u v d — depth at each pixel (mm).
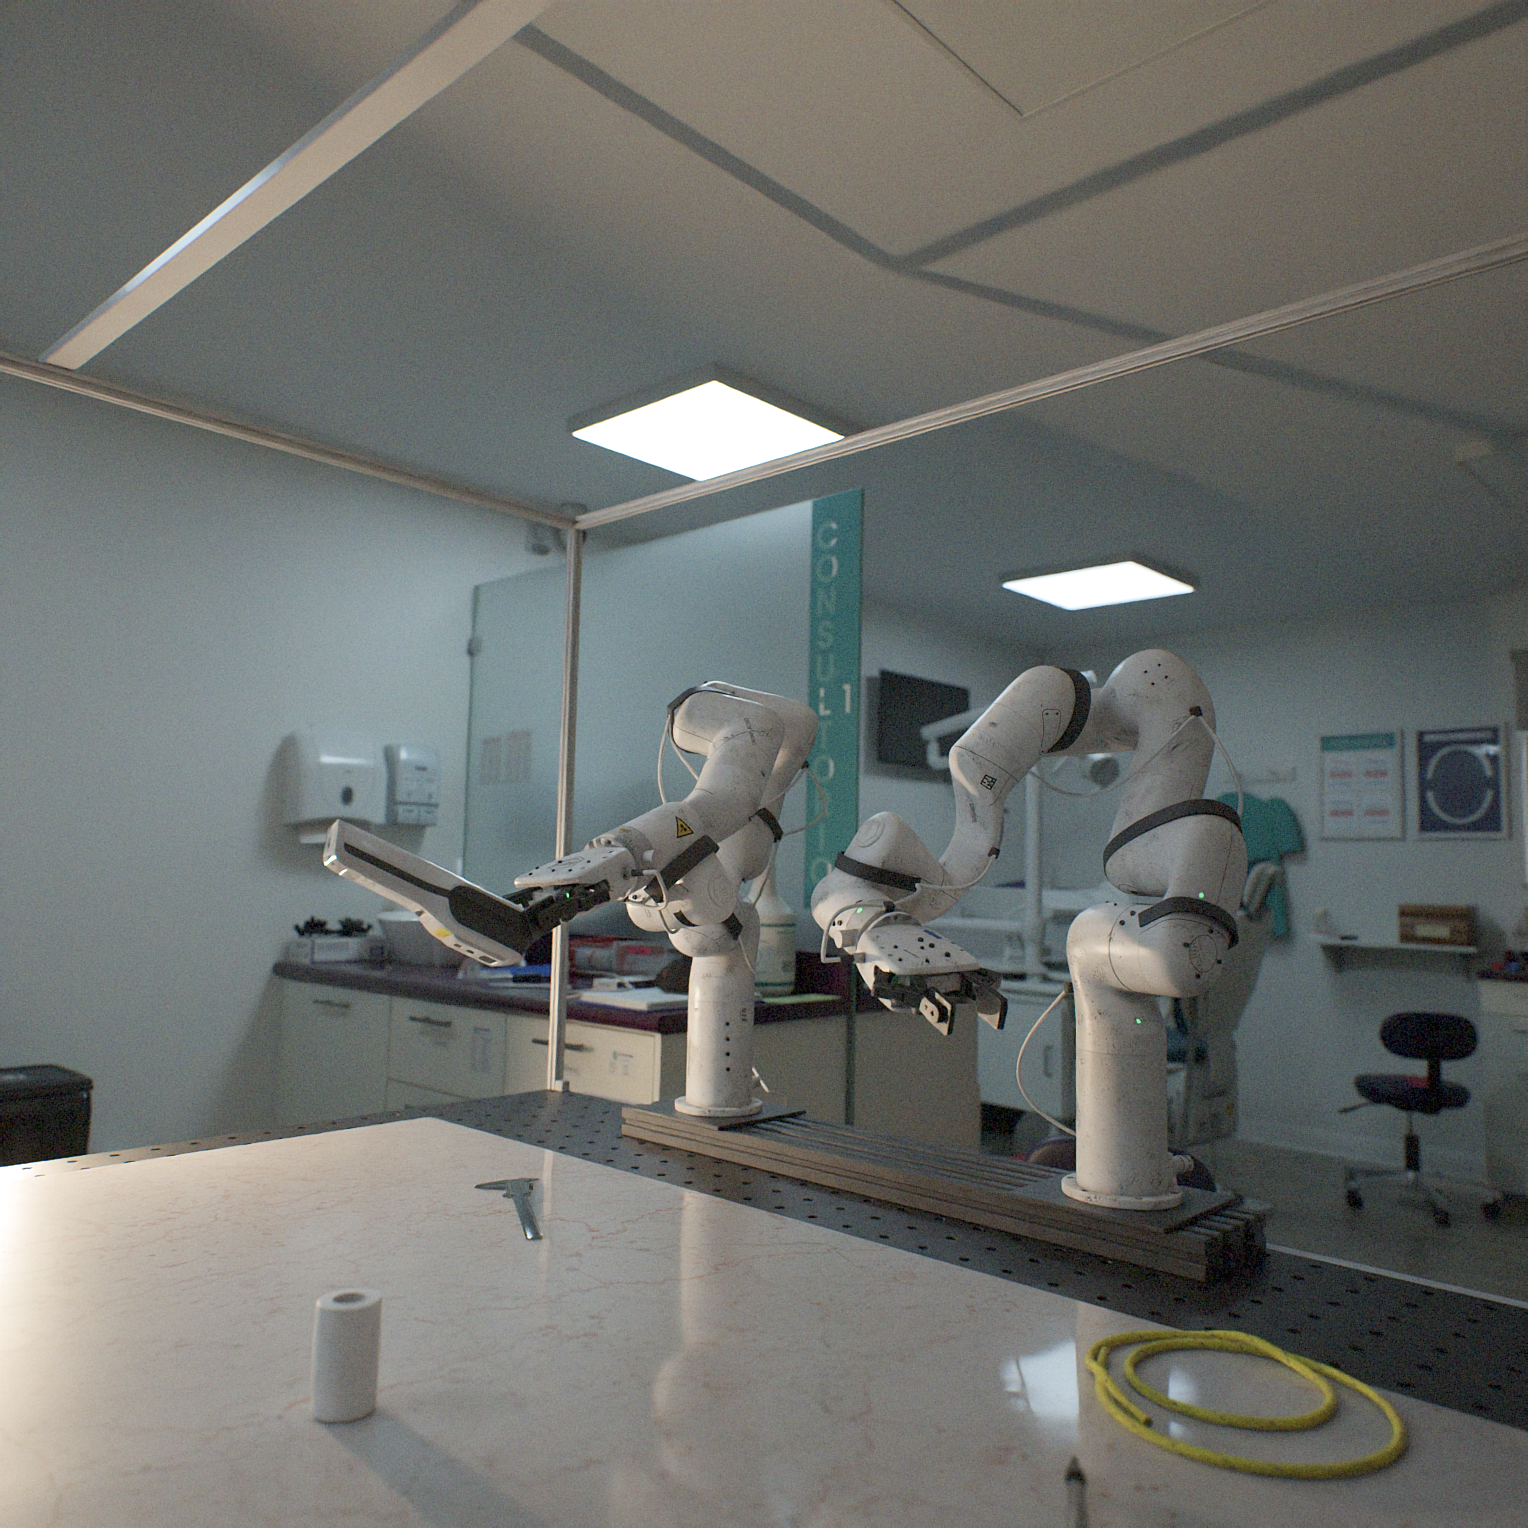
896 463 3765
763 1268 1188
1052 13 1752
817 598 3021
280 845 3560
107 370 3206
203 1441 816
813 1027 2760
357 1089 3197
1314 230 2391
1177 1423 874
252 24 1879
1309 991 5698
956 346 2932
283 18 1863
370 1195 1421
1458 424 3370
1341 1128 5561
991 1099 4560
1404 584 5143
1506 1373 987
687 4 1808
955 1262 1223
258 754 3524
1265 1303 1130
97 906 3198
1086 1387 930
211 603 3444
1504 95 1985
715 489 1961
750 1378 930
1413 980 5405
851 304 2729
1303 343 2885
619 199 2328
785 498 4139
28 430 3128
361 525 3790
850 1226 1343
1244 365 3011
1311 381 3099
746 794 1513
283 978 3525
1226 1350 1010
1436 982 5343
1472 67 1920
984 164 2190
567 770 2167
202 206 2396
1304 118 2048
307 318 2868
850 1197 1459
